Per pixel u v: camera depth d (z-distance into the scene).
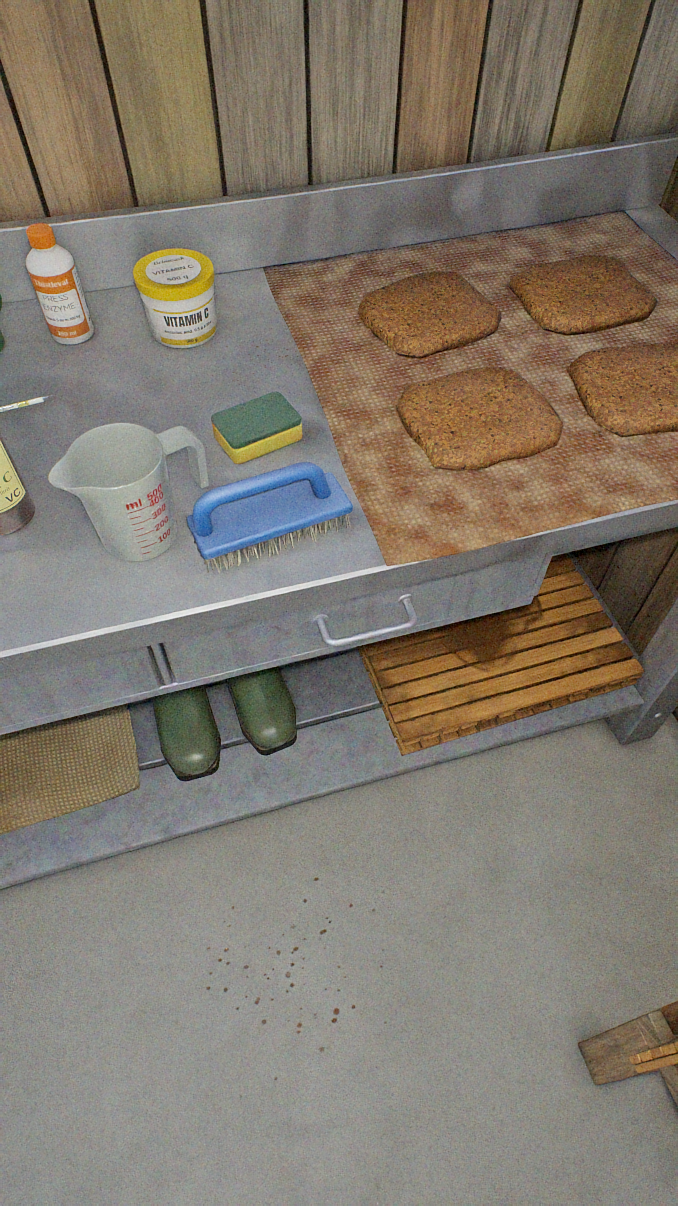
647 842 1.455
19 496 0.778
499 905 1.381
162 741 1.313
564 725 1.411
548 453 0.881
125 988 1.297
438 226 1.160
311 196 1.068
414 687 1.385
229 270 1.117
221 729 1.397
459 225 1.169
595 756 1.563
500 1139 1.176
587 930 1.358
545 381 0.964
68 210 1.024
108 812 1.300
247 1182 1.143
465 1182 1.145
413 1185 1.142
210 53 0.938
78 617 0.734
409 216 1.133
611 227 1.201
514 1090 1.213
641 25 1.058
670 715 1.623
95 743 1.370
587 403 0.918
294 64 0.967
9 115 0.925
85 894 1.390
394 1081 1.218
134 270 0.957
